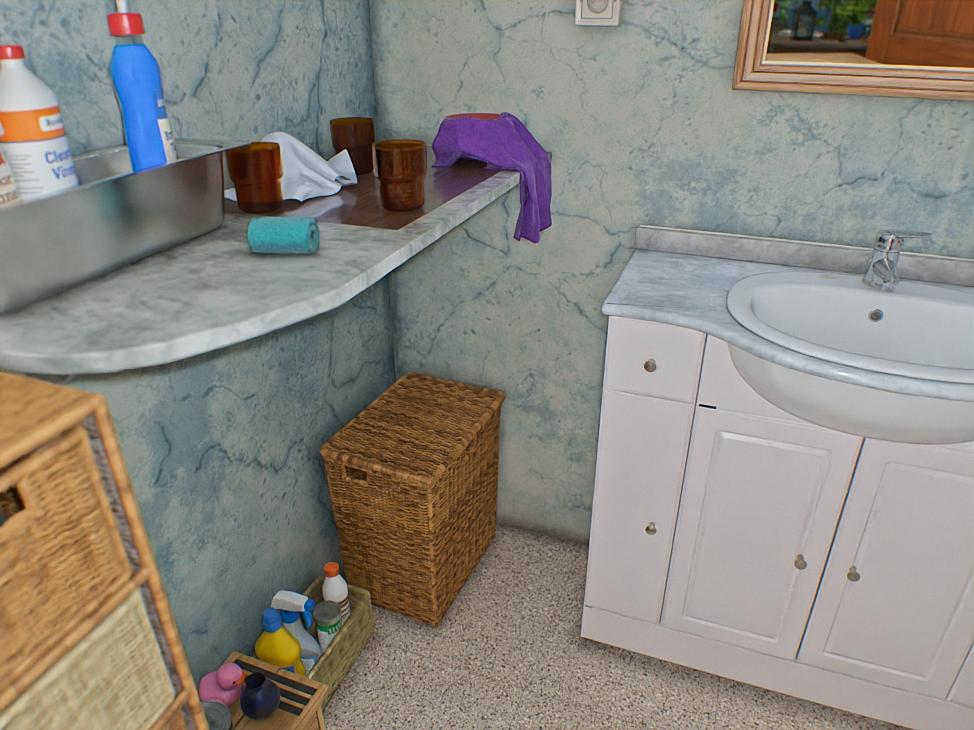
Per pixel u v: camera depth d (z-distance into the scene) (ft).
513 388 5.744
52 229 2.285
